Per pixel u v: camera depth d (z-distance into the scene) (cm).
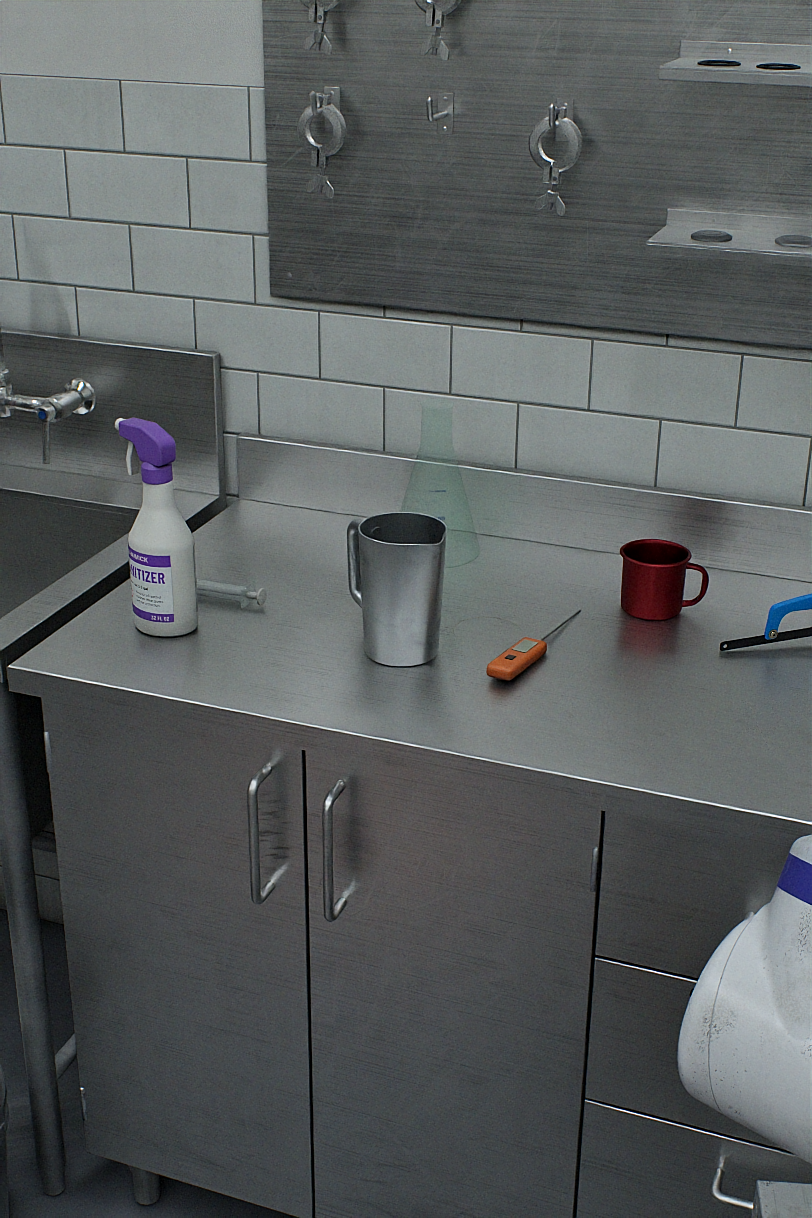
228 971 194.5
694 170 193.8
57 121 224.2
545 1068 182.1
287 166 212.9
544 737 169.1
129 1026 204.8
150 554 186.5
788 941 113.4
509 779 164.7
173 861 190.6
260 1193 208.3
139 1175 223.3
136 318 232.2
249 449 231.7
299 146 211.2
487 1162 191.3
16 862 203.1
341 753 171.3
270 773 179.8
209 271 224.8
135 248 227.7
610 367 208.8
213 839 186.9
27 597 245.9
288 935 188.5
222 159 217.3
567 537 218.6
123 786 188.7
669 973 170.9
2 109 226.7
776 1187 130.6
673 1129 178.8
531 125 198.9
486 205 205.0
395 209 209.8
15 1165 233.5
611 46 191.6
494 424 218.1
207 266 224.6
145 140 220.4
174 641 190.2
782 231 192.4
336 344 222.1
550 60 194.9
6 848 202.2
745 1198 179.0
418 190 207.6
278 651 187.9
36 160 227.9
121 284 230.9
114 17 214.9
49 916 288.7
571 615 197.0
